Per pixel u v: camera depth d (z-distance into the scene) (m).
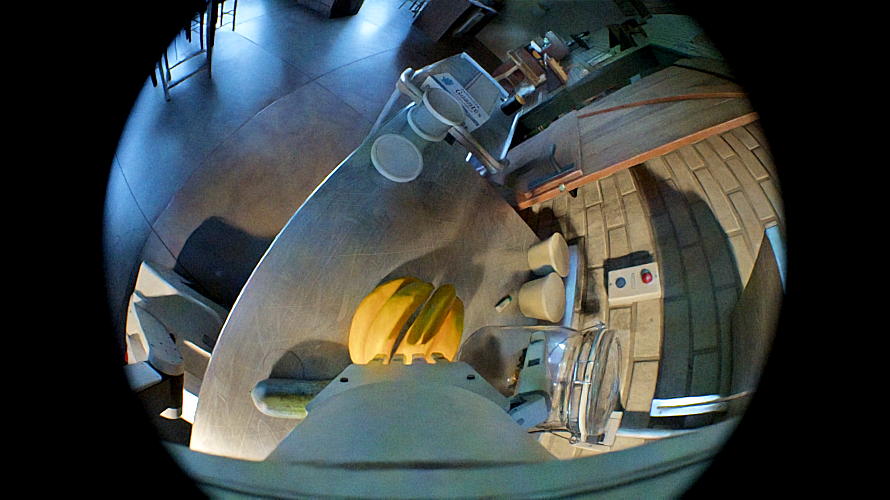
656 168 0.447
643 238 0.413
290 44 1.022
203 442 0.080
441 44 2.361
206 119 0.640
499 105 0.868
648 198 0.441
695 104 0.224
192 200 0.615
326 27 1.258
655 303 0.314
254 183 0.872
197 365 0.401
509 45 3.319
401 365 0.131
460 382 0.096
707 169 0.270
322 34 1.225
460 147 1.131
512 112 0.852
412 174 0.329
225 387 0.146
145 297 0.230
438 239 0.401
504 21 2.840
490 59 3.301
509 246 0.524
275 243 0.238
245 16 0.631
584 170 0.504
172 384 0.166
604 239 0.521
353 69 1.384
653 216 0.409
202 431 0.089
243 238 0.806
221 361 0.155
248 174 0.851
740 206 0.162
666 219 0.368
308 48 1.132
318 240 0.276
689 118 0.238
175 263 0.518
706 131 0.185
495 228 0.506
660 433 0.144
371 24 1.634
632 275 0.372
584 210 0.645
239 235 0.794
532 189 0.626
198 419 0.094
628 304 0.373
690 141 0.234
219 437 0.105
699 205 0.283
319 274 0.268
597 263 0.503
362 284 0.302
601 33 1.786
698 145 0.306
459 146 1.128
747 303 0.082
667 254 0.334
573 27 2.335
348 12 1.394
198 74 0.500
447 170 0.454
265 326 0.208
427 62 2.009
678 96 0.285
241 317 0.190
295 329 0.232
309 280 0.258
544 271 0.531
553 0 1.976
